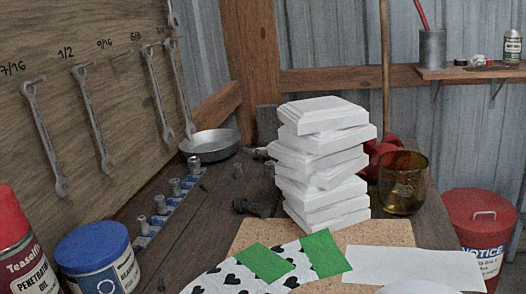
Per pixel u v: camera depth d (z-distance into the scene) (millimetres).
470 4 1143
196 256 491
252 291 402
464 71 1060
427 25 1101
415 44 1257
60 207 459
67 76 478
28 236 315
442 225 472
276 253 463
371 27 1272
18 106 394
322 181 459
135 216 614
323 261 438
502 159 1349
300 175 488
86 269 381
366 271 410
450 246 429
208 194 666
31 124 414
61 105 467
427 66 1127
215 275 438
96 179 538
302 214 487
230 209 600
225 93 1186
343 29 1301
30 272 311
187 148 845
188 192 675
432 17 1199
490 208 1163
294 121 450
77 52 497
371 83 1320
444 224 474
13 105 386
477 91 1259
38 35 422
